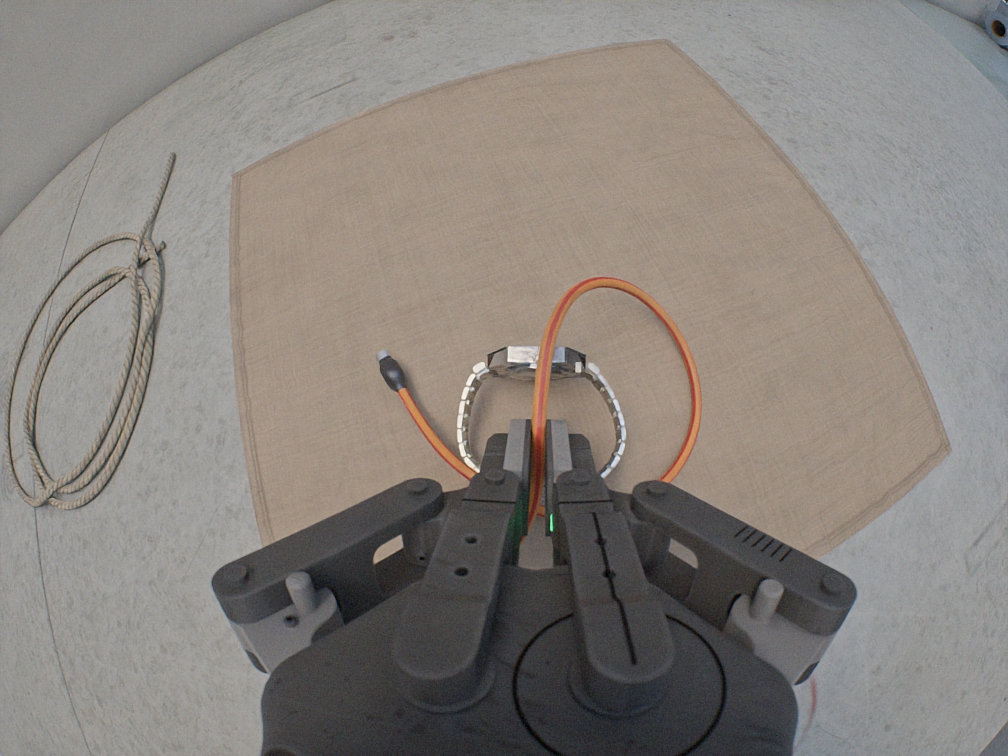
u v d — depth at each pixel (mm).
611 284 181
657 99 268
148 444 216
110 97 351
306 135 290
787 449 182
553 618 67
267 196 269
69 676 161
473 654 51
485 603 61
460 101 281
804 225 223
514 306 220
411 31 334
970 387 176
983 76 317
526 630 65
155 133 344
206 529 195
